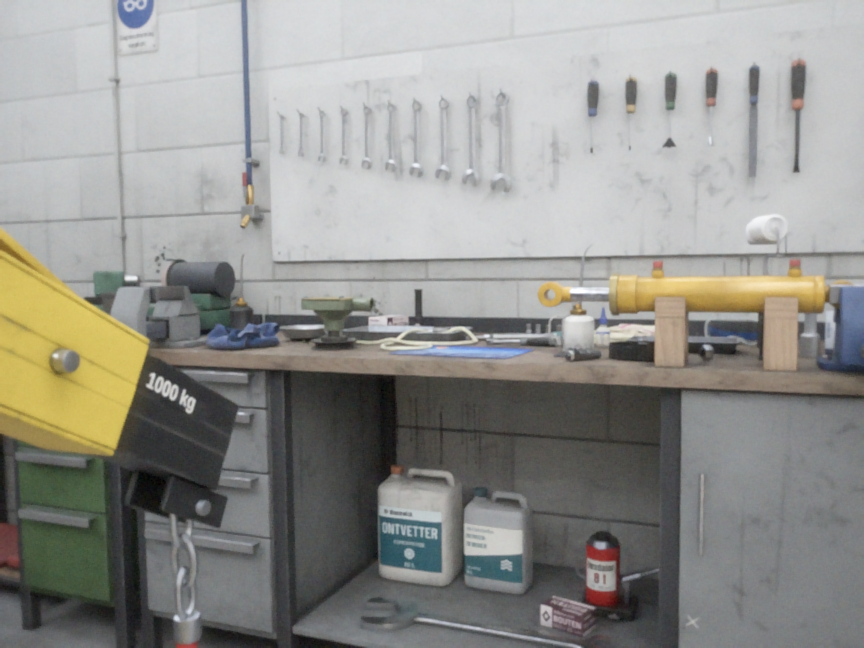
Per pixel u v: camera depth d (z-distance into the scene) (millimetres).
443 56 2559
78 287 3223
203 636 2413
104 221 3146
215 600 2155
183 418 713
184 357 2108
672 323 1636
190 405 721
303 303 2078
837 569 1562
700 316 2317
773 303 1560
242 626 2126
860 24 2092
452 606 2212
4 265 532
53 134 3215
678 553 1695
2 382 532
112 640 2395
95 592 2321
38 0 3193
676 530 1692
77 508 2324
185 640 756
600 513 2472
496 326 2535
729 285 1603
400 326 2476
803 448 1569
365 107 2616
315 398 2278
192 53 2928
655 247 2331
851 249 2138
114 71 3049
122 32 3038
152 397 675
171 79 2973
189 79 2946
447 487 2367
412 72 2604
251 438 2071
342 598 2275
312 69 2743
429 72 2581
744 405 1605
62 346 578
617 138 2350
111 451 624
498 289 2546
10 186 3326
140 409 662
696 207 2280
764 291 1575
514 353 1923
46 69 3203
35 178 3269
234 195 2903
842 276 2171
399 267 2672
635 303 1671
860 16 2108
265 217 2859
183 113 2963
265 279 2881
